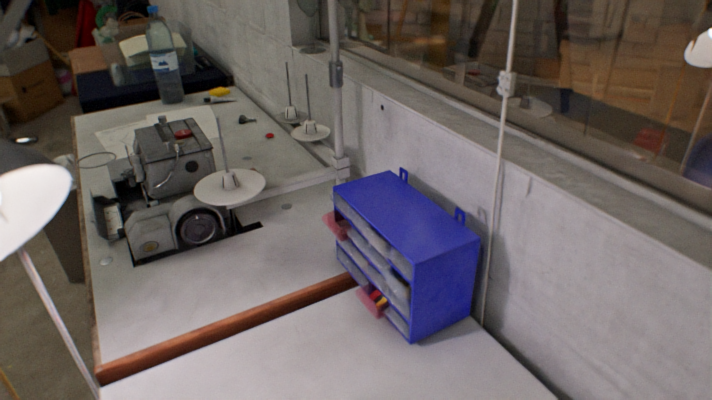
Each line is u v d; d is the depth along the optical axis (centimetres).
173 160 95.2
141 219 91.4
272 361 70.7
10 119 358.4
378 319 77.7
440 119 77.6
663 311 50.0
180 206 91.0
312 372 68.9
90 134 143.0
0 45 41.5
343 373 68.7
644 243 49.9
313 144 104.6
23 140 320.2
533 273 66.5
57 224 181.7
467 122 76.4
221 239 102.4
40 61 368.7
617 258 53.4
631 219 52.0
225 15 169.8
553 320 65.5
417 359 70.6
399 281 69.9
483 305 76.5
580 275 59.0
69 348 62.8
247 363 70.4
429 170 82.2
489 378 67.4
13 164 40.3
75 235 188.1
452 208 79.3
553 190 59.1
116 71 171.6
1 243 50.6
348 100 102.2
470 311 83.2
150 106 162.9
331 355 71.5
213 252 91.8
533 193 62.2
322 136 105.1
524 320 70.9
